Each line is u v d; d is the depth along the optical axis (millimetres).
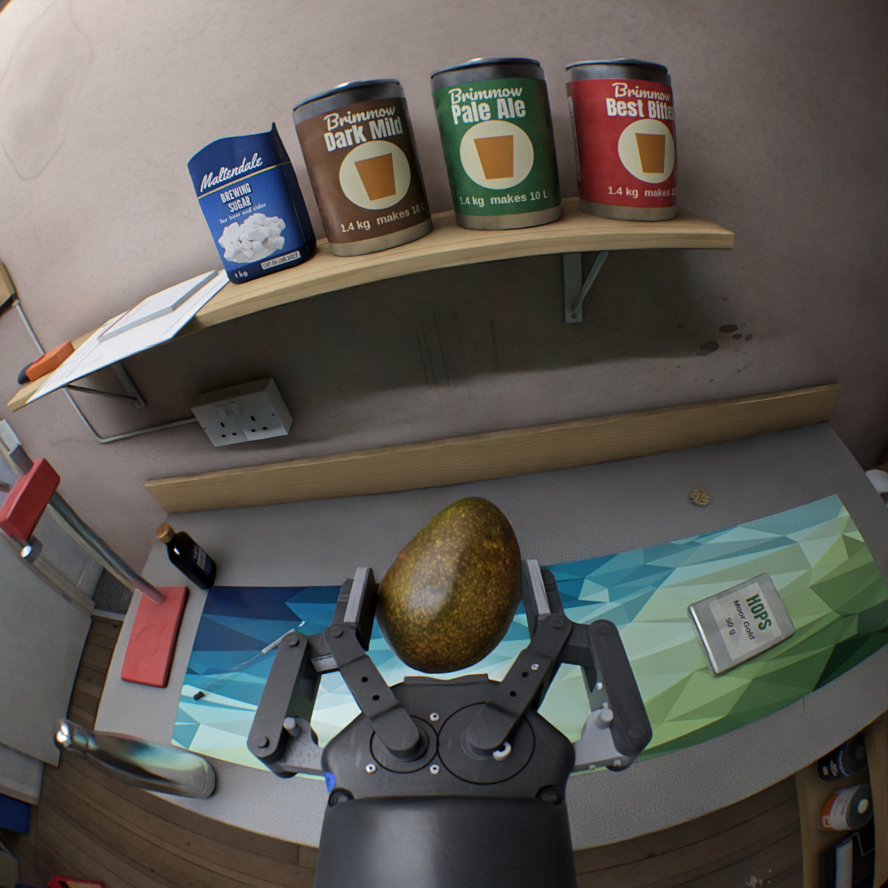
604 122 254
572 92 258
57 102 235
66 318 474
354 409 622
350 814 72
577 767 100
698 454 642
